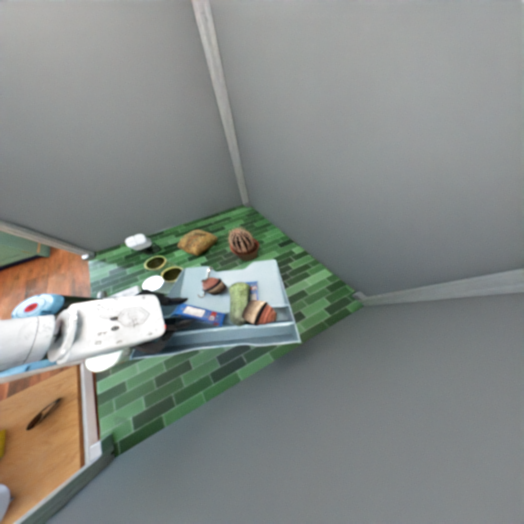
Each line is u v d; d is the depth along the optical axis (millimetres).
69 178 449
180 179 596
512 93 134
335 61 211
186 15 317
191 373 420
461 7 129
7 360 130
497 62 131
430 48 151
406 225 270
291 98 293
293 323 286
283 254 649
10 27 256
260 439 174
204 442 223
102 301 205
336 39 198
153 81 369
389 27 162
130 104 383
